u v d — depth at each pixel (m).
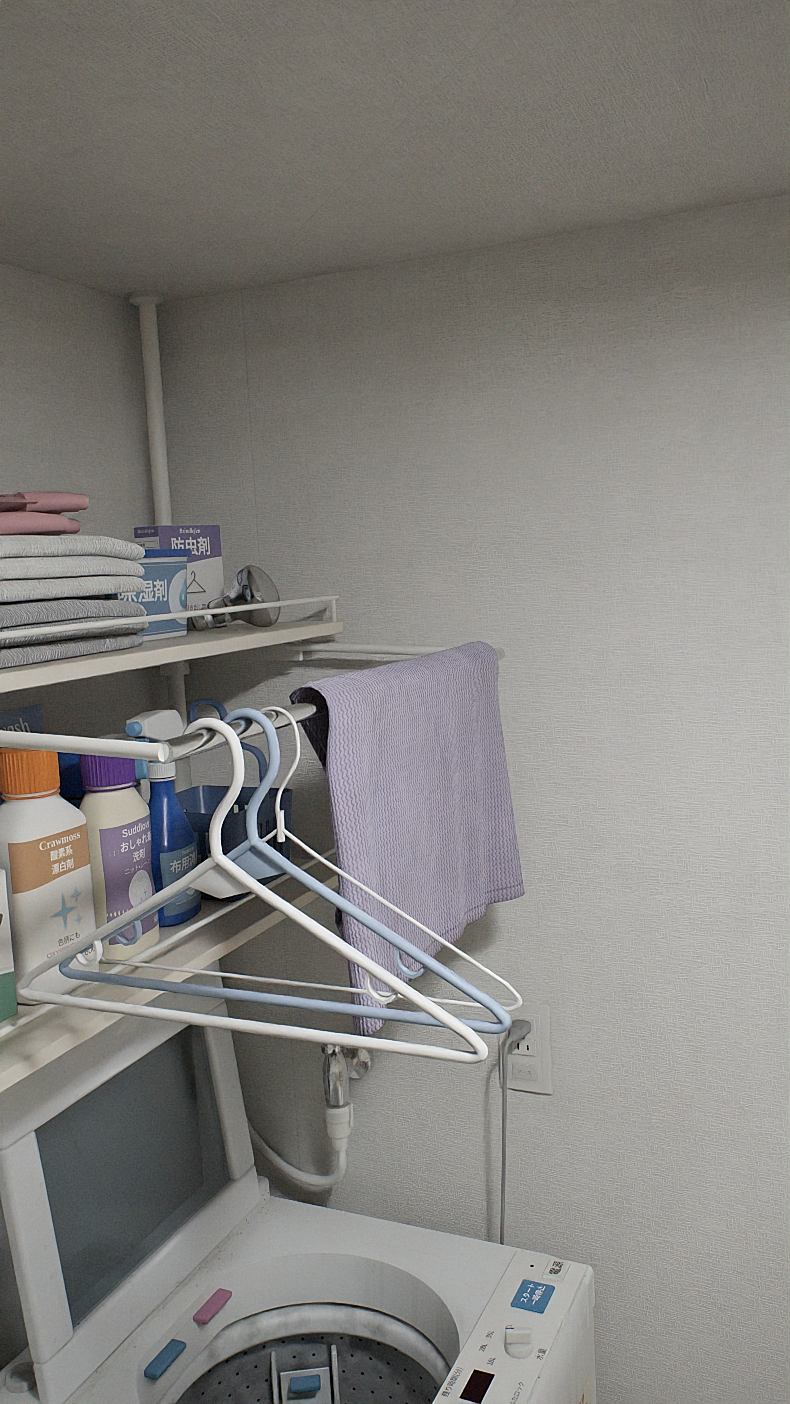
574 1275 1.392
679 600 1.333
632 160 1.096
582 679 1.393
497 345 1.384
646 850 1.387
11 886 1.053
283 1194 1.679
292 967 1.621
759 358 1.264
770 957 1.342
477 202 1.200
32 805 1.067
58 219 1.181
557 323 1.351
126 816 1.169
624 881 1.404
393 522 1.470
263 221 1.226
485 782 1.293
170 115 0.928
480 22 0.795
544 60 0.862
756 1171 1.382
